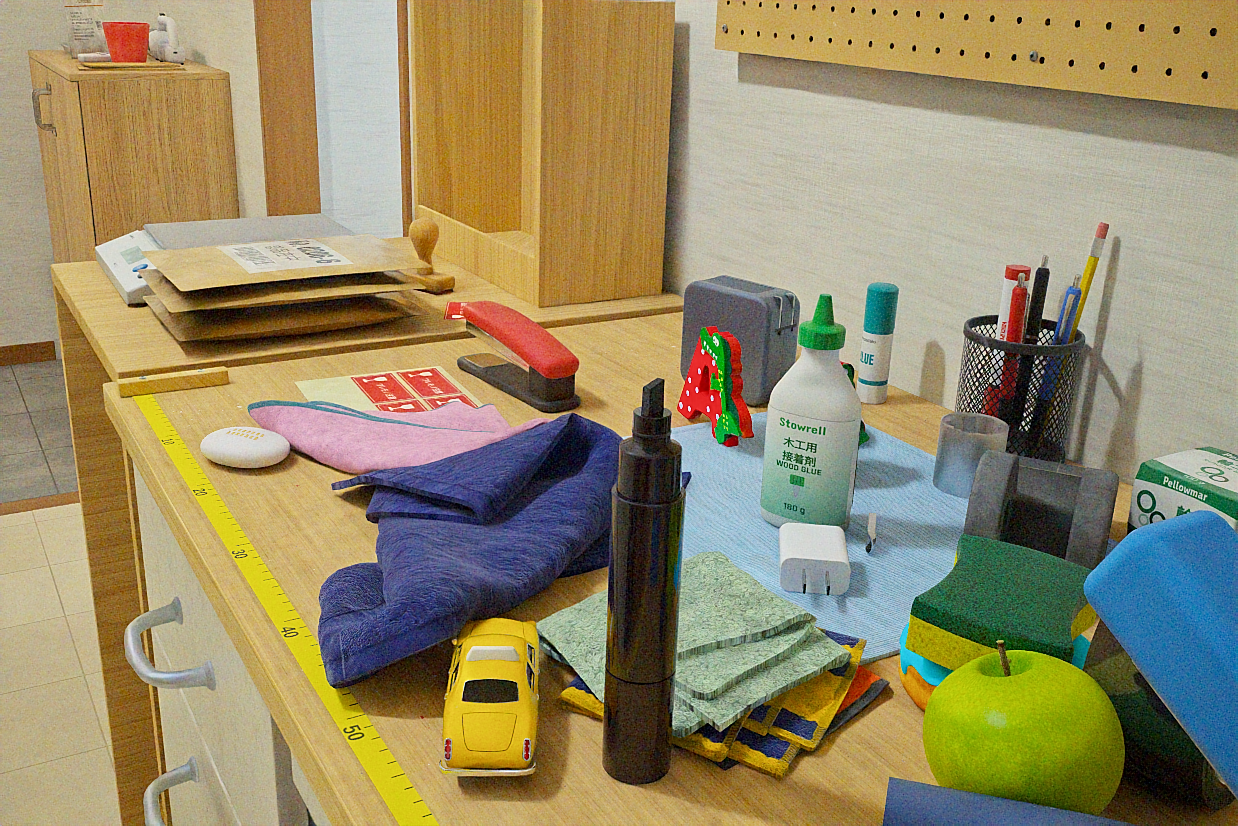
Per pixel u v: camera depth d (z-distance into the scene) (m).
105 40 3.184
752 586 0.610
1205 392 0.796
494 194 1.545
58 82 2.874
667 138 1.264
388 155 2.864
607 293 1.287
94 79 2.728
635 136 1.244
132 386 0.955
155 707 1.126
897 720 0.570
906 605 0.670
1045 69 0.836
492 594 0.606
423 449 0.797
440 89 1.466
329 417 0.859
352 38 2.738
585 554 0.710
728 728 0.540
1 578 2.378
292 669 0.594
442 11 1.438
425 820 0.492
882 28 0.964
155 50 3.066
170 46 2.992
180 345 1.089
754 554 0.723
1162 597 0.240
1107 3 0.787
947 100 0.952
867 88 1.027
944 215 0.972
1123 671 0.495
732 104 1.193
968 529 0.678
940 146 0.966
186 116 2.849
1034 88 0.879
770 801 0.511
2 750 1.864
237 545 0.718
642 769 0.514
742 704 0.539
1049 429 0.845
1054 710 0.464
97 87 2.736
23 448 3.009
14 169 3.465
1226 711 0.231
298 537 0.732
